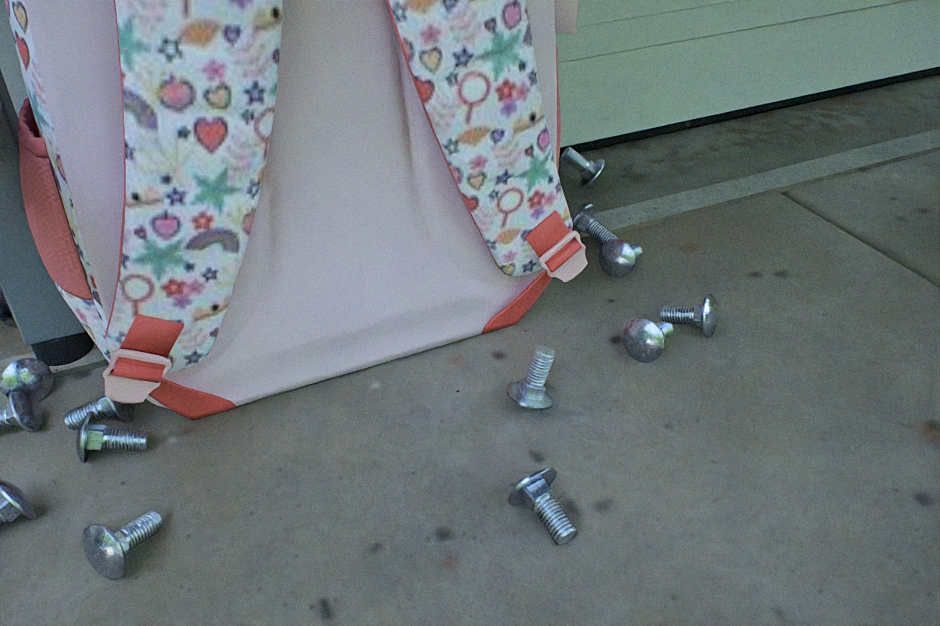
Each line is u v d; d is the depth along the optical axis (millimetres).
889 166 773
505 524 438
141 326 429
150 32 350
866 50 889
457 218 505
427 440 491
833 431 488
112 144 398
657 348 532
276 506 453
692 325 578
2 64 565
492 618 392
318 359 523
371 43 425
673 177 767
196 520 446
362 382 537
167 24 351
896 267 631
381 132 454
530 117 452
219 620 395
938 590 397
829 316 582
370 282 504
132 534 421
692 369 538
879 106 893
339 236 478
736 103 855
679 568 412
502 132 448
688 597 398
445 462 476
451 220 504
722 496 449
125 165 383
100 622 396
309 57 415
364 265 495
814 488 452
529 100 445
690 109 834
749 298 603
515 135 453
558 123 530
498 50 422
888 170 766
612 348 559
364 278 500
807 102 900
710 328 554
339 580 412
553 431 495
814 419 497
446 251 518
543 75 482
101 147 398
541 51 473
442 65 413
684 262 645
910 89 931
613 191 747
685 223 696
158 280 418
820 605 392
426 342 555
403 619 393
